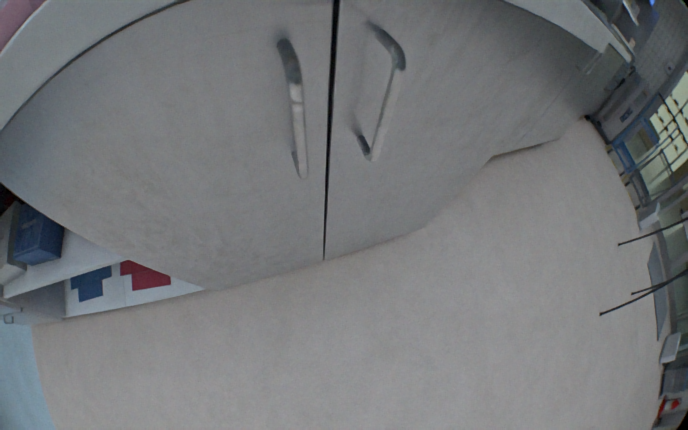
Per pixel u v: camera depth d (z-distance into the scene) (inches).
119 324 27.18
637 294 30.90
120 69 3.86
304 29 5.15
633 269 34.30
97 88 3.84
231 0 3.81
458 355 29.02
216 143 7.64
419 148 12.47
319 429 24.32
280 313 30.91
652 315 26.76
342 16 5.07
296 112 5.91
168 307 29.65
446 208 38.65
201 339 28.37
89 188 6.35
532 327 30.29
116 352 25.08
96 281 24.87
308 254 23.96
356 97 7.96
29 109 2.59
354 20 5.26
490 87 9.17
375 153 8.88
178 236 12.20
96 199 6.99
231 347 28.40
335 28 5.55
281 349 28.90
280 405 25.55
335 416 25.28
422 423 24.72
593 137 55.22
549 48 7.04
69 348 22.67
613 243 37.57
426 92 8.63
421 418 25.08
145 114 5.38
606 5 13.94
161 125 5.99
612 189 45.66
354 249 28.55
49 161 4.31
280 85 6.55
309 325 30.49
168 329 28.29
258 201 12.02
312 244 21.39
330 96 7.98
